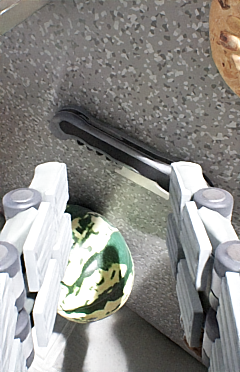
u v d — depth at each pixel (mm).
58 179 158
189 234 131
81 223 300
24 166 353
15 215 140
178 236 168
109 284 293
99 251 293
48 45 238
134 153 250
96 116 262
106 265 291
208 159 241
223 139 225
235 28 149
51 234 141
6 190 405
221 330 108
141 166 255
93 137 258
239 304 98
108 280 292
